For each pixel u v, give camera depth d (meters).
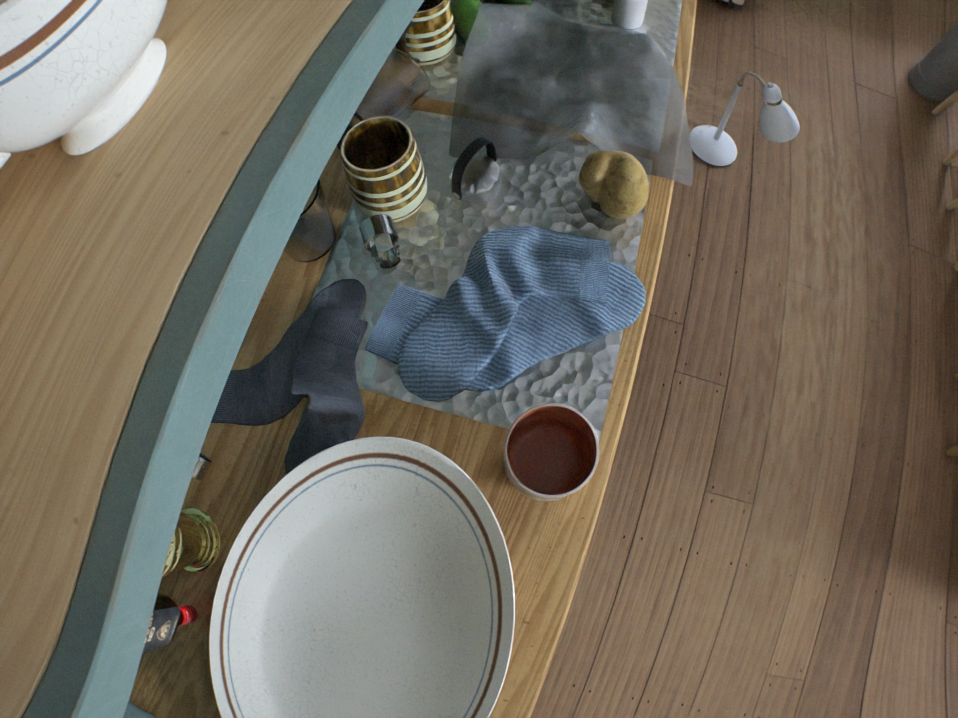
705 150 1.646
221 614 0.479
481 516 0.502
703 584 1.294
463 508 0.507
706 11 1.901
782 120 1.242
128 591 0.170
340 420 0.550
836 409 1.408
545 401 0.557
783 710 1.167
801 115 1.725
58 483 0.174
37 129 0.174
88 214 0.210
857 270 1.533
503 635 0.469
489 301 0.563
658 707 1.201
